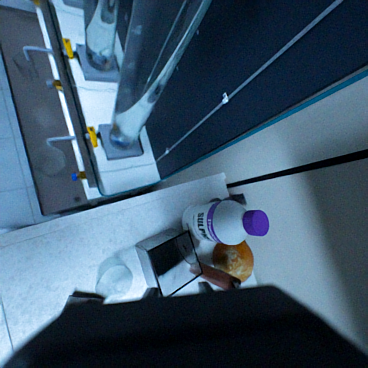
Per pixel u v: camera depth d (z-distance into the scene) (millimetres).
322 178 269
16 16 839
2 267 221
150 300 67
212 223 261
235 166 413
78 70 649
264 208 371
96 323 55
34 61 839
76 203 807
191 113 443
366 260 246
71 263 256
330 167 257
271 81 260
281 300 57
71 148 842
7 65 783
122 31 705
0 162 894
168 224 342
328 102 242
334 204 264
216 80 349
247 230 228
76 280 255
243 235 246
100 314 60
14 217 878
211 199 400
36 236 243
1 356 208
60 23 651
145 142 724
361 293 260
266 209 368
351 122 227
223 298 62
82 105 631
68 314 62
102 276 271
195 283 345
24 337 218
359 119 220
